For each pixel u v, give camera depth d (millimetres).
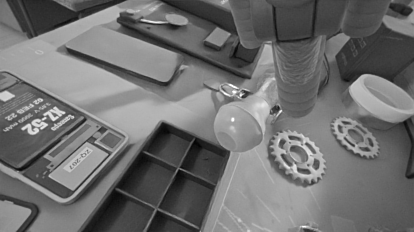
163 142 209
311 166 233
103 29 304
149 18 346
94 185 170
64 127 190
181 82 280
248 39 102
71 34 292
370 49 332
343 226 200
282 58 51
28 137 177
